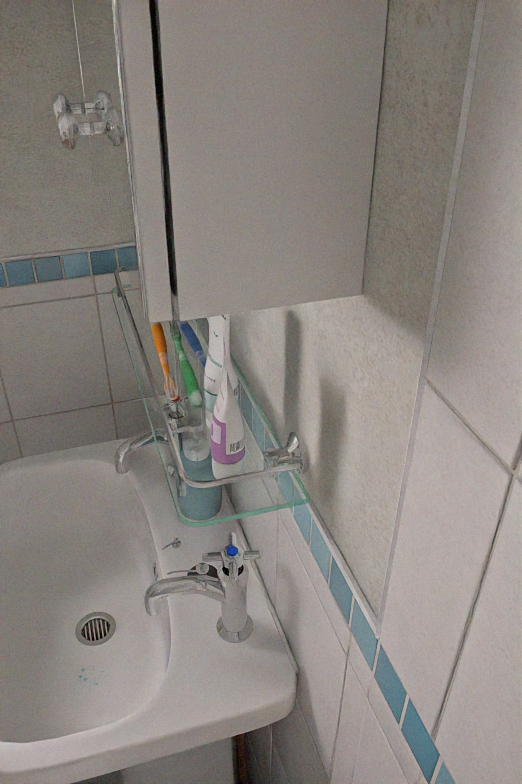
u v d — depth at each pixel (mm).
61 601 1057
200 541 977
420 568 434
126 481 1109
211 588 793
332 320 527
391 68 374
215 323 652
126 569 1107
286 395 683
